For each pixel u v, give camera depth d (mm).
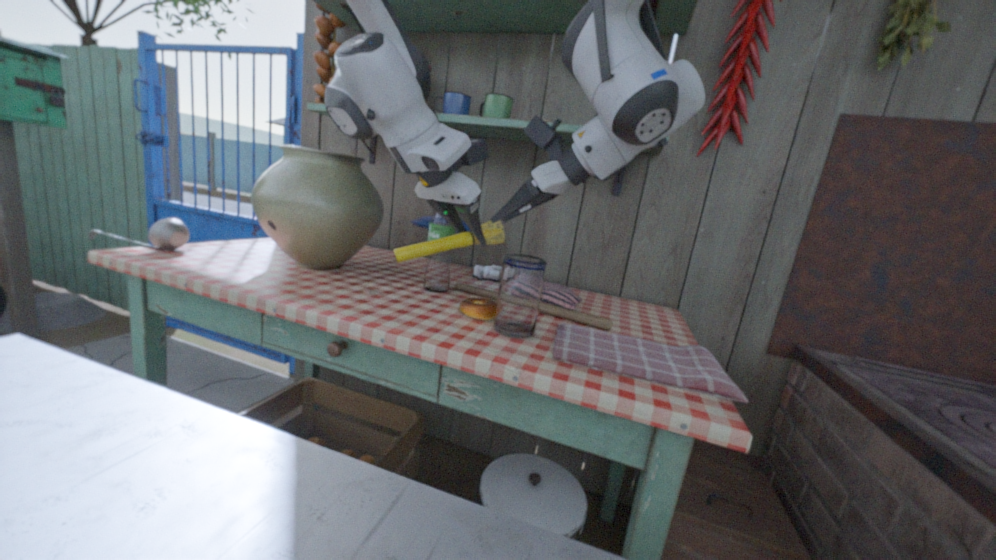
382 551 287
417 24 1223
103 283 2309
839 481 796
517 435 1413
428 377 711
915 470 623
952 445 613
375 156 1414
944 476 567
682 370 665
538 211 1254
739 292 1106
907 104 927
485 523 324
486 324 776
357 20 1211
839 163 982
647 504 605
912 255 965
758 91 1016
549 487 1002
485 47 1224
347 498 330
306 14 1407
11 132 1674
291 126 1640
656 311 1088
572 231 1229
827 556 786
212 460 350
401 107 513
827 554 787
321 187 889
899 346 1004
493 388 671
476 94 1257
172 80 2028
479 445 1474
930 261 956
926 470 606
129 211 2127
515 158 1251
